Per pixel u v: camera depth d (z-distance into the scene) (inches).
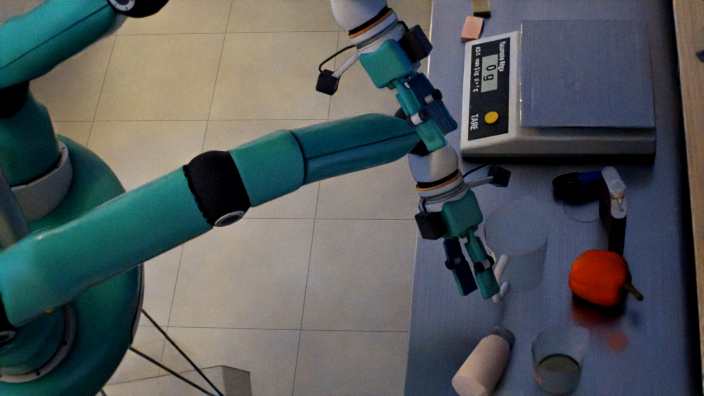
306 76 134.34
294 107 131.99
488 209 79.93
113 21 69.00
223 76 135.61
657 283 75.43
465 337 74.74
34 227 77.87
